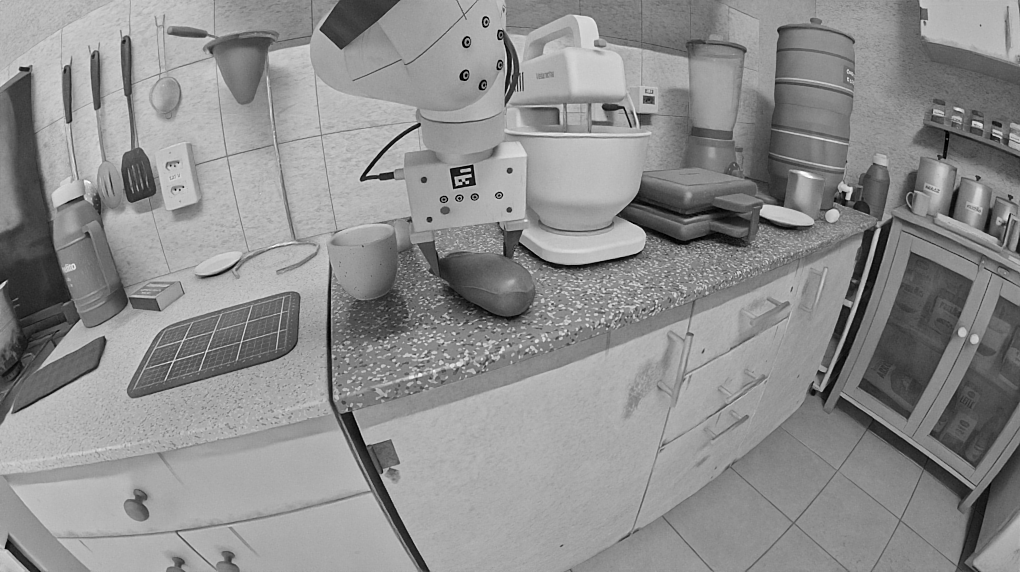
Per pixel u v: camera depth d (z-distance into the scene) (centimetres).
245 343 36.1
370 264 42.3
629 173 49.4
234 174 58.3
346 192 71.0
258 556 34.8
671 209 60.0
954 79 71.2
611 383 52.3
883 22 89.5
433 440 41.4
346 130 66.2
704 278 49.3
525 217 40.6
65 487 17.6
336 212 71.5
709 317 58.1
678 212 62.0
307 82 58.6
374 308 43.8
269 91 54.1
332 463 35.2
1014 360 55.4
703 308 56.2
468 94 19.7
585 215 52.2
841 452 108.0
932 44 62.6
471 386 40.8
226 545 31.9
